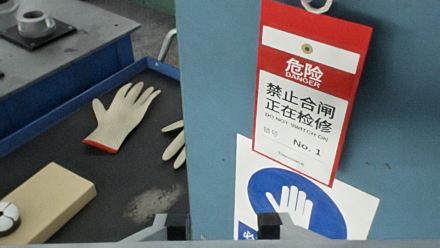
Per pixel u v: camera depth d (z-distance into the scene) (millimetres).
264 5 262
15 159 892
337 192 345
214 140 409
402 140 284
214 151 418
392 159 297
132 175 854
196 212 504
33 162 885
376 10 249
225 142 400
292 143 310
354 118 298
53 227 740
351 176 328
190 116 411
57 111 976
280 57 275
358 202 337
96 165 877
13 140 910
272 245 142
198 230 525
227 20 320
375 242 145
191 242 146
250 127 367
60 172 818
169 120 990
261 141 330
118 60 1223
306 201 374
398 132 283
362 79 278
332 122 278
